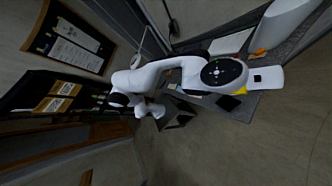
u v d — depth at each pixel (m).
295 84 0.916
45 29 1.053
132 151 2.016
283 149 0.847
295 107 0.875
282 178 0.829
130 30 1.417
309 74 0.906
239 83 0.161
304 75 0.914
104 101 1.373
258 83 0.218
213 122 1.166
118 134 2.177
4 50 0.990
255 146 0.916
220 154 1.042
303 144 0.818
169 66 0.297
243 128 0.985
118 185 1.432
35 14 1.026
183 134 1.397
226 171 0.990
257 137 0.922
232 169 0.968
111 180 1.454
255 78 0.220
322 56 0.916
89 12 1.204
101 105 1.458
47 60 1.094
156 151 1.672
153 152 1.716
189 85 0.238
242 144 0.962
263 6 0.515
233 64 0.151
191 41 0.832
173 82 0.852
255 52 0.454
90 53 1.257
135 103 0.561
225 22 0.617
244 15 0.556
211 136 1.136
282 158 0.842
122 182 1.473
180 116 1.287
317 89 0.864
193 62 0.241
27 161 1.382
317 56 0.927
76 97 1.082
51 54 1.092
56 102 1.035
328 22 0.557
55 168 1.447
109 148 1.895
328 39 0.941
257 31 0.417
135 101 0.554
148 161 1.736
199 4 0.578
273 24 0.374
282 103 0.910
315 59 0.924
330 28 0.669
